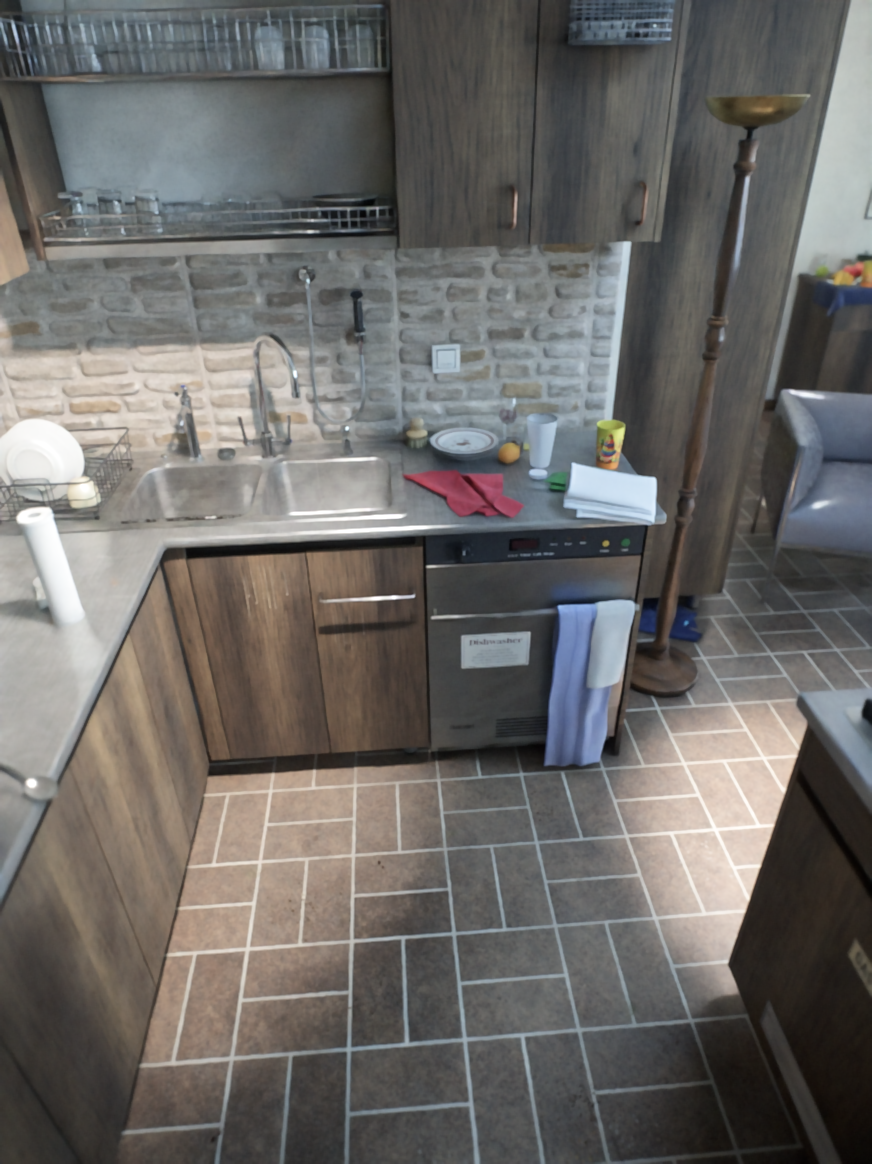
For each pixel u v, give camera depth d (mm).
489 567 2062
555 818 2277
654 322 2503
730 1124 1584
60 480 2053
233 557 1990
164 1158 1551
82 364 2284
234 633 2119
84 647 1545
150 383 2326
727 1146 1550
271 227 1871
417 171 1805
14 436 1991
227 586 2036
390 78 1852
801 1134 1463
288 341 2289
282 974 1881
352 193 2008
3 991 1105
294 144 2004
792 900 1454
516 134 1779
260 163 2022
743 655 2927
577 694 2250
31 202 1812
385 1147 1561
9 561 1850
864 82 4218
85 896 1402
